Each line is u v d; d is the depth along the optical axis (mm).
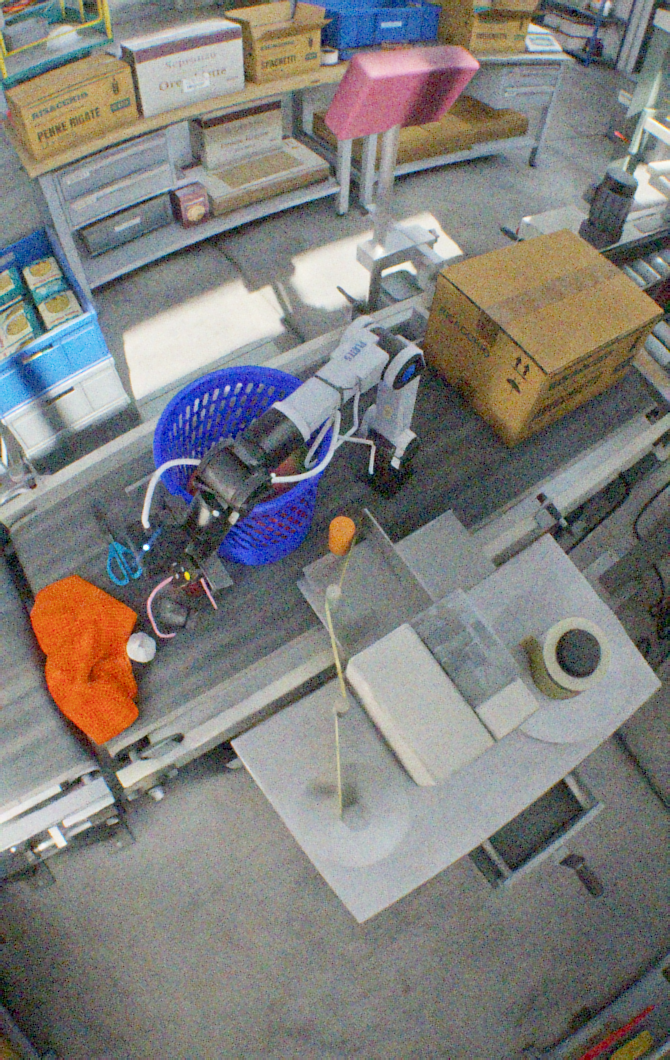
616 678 920
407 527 1090
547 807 889
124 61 1506
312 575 984
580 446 1180
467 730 738
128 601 1014
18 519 1079
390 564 979
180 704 943
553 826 875
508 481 1137
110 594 1018
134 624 967
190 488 945
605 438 1193
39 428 1736
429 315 1154
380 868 796
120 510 1088
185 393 884
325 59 1840
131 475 1120
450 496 1119
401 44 1919
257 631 1001
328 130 2581
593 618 966
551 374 955
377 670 770
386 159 957
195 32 1445
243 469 649
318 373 698
